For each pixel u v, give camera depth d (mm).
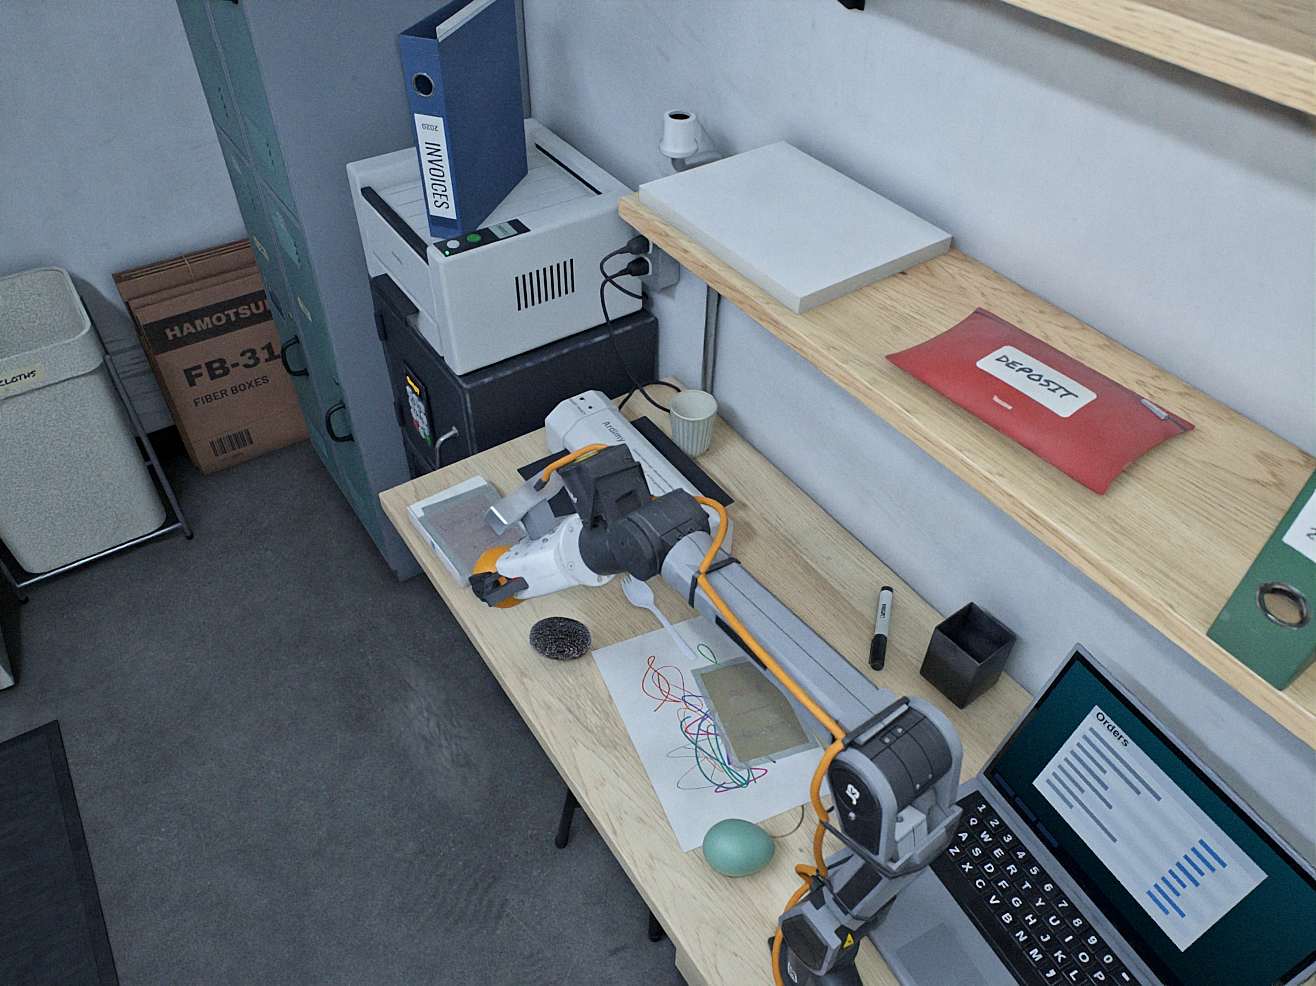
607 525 906
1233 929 905
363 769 1968
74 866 1811
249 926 1742
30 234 2117
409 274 1521
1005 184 980
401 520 1445
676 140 1254
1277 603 706
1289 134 747
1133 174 864
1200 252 840
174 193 2234
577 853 1849
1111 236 905
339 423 2116
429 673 2138
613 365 1673
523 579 977
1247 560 736
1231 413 863
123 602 2267
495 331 1508
